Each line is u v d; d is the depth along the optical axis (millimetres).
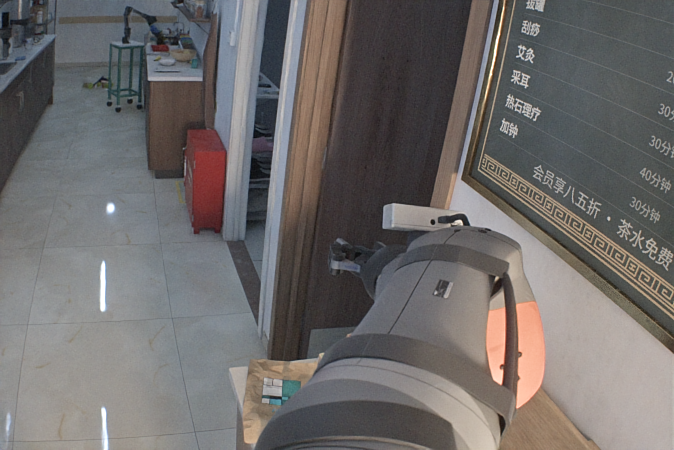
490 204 962
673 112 571
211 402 2204
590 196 720
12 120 3683
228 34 3109
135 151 4719
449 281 369
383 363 296
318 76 1916
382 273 558
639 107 623
